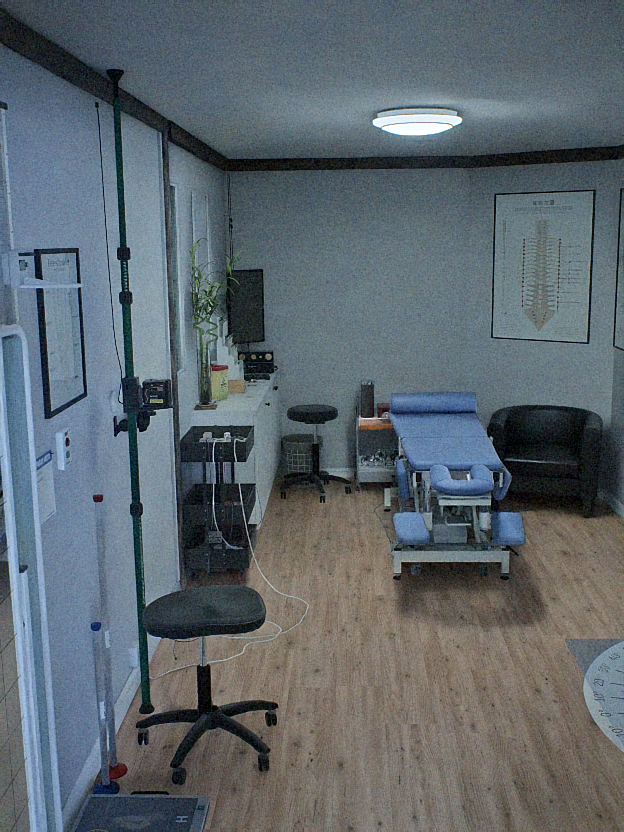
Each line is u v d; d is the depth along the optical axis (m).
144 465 4.067
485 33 2.649
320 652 4.094
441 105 4.087
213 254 6.185
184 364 5.118
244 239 6.811
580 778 3.111
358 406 6.545
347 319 6.894
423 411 5.910
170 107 4.046
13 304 2.433
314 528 5.853
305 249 6.808
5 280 2.401
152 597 4.216
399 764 3.211
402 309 6.865
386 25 2.536
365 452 7.081
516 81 3.474
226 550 4.881
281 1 2.267
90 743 3.192
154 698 3.697
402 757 3.254
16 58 2.508
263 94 3.719
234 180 6.734
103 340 3.396
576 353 6.396
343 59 3.012
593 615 4.453
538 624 4.359
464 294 6.828
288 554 5.375
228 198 6.706
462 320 6.864
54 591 2.815
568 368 6.448
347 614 4.505
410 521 4.559
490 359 6.799
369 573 5.054
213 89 3.579
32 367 2.630
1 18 2.268
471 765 3.199
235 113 4.267
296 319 6.908
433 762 3.220
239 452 4.778
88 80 3.039
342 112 4.278
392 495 6.171
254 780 3.126
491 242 6.648
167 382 3.325
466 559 4.921
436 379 6.955
